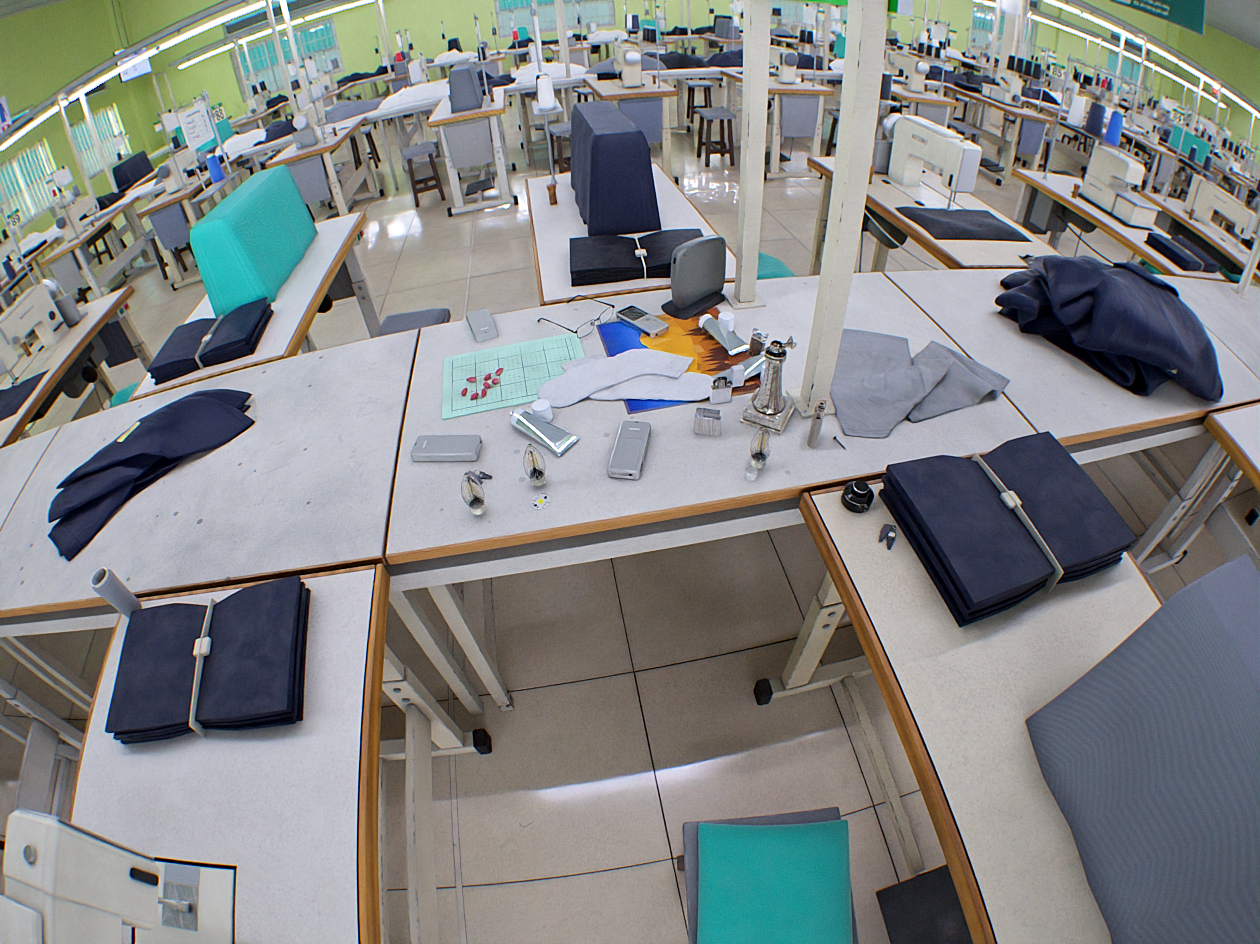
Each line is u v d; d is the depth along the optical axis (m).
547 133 1.880
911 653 0.692
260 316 1.428
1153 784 0.388
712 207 3.694
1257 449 0.874
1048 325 1.138
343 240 1.857
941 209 1.758
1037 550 0.724
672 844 1.183
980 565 0.699
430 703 1.135
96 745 0.631
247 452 1.072
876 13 0.539
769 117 4.550
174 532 0.931
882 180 1.960
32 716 1.021
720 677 1.468
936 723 0.622
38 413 1.579
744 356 1.156
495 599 1.683
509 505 0.921
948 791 0.562
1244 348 1.176
